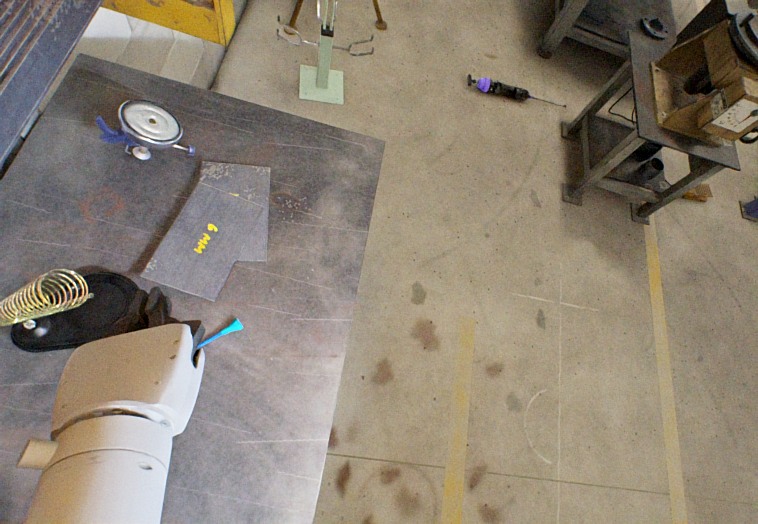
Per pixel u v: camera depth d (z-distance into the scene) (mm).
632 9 2714
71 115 786
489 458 1668
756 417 2114
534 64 2563
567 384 1878
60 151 758
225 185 814
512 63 2510
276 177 860
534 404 1801
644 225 2356
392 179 1989
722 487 1921
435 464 1602
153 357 374
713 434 2006
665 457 1891
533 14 2731
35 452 291
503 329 1882
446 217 2001
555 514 1665
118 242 734
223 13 504
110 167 774
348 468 1513
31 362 641
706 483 1905
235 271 773
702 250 2419
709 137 1872
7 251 682
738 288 2396
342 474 1501
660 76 1926
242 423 692
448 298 1858
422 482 1567
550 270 2067
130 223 750
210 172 814
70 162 757
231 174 825
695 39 1808
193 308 731
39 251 695
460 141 2188
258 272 784
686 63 1913
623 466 1818
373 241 1850
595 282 2120
